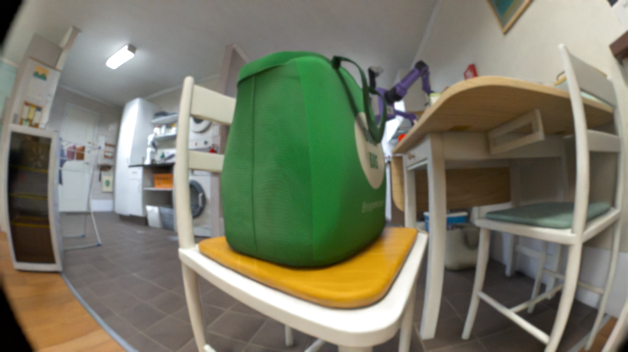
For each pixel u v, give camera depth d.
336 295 0.168
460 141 0.613
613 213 0.173
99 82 2.175
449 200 1.022
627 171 0.199
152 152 2.642
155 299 0.695
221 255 0.268
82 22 0.880
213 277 0.238
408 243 0.327
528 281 0.703
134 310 0.539
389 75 3.308
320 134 0.246
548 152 0.554
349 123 0.286
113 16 1.132
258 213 0.251
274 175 0.238
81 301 0.367
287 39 2.367
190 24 1.779
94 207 2.616
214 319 0.676
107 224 1.916
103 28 1.199
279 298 0.187
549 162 0.698
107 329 0.329
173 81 2.934
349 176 0.257
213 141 2.196
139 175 2.367
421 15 1.863
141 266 1.021
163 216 2.313
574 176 0.521
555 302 0.428
